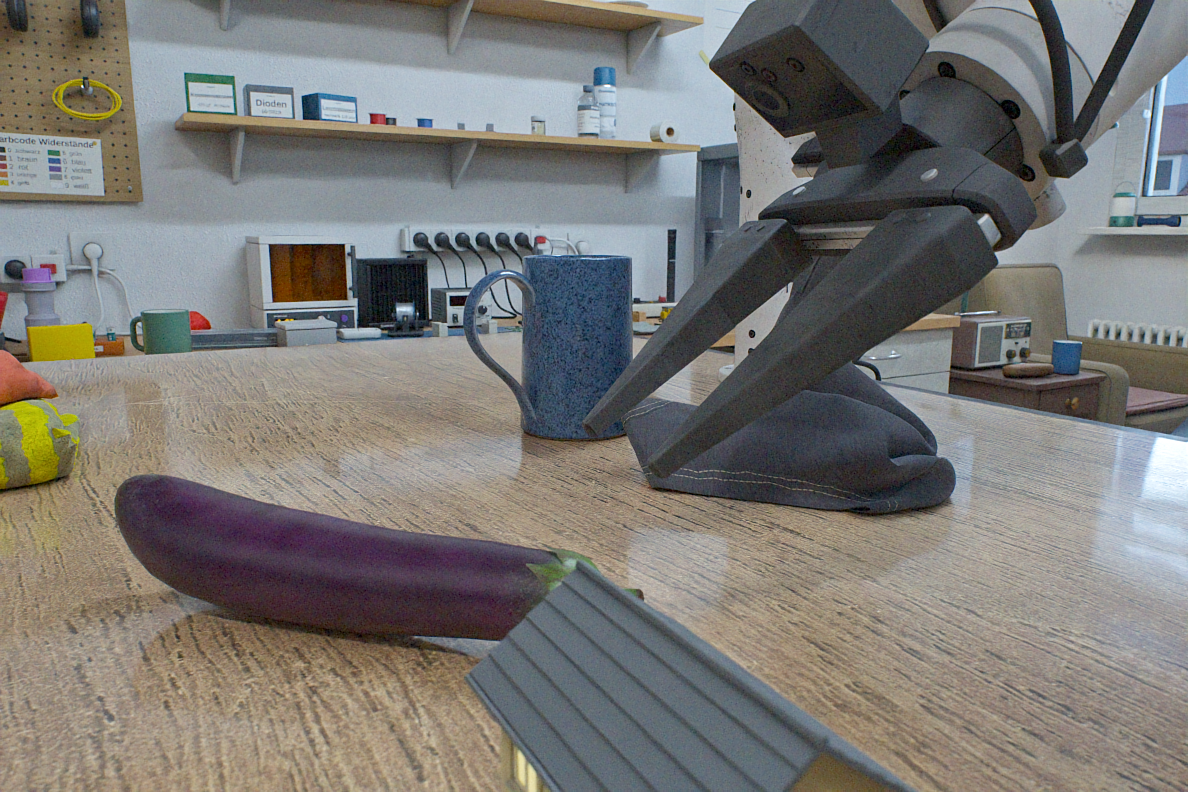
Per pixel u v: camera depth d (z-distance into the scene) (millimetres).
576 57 2473
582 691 155
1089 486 532
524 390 655
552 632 172
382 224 2283
